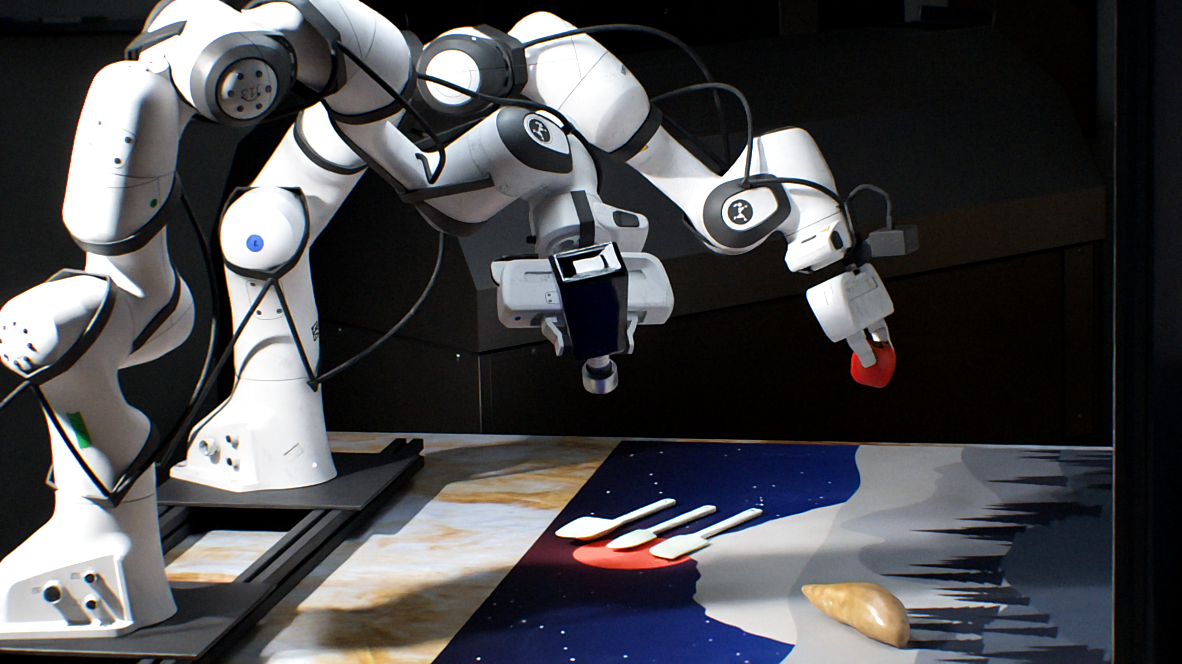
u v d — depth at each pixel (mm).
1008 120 5654
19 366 3618
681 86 5352
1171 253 3501
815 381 5341
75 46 6698
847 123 5436
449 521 4347
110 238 3621
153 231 3640
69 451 3690
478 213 3871
